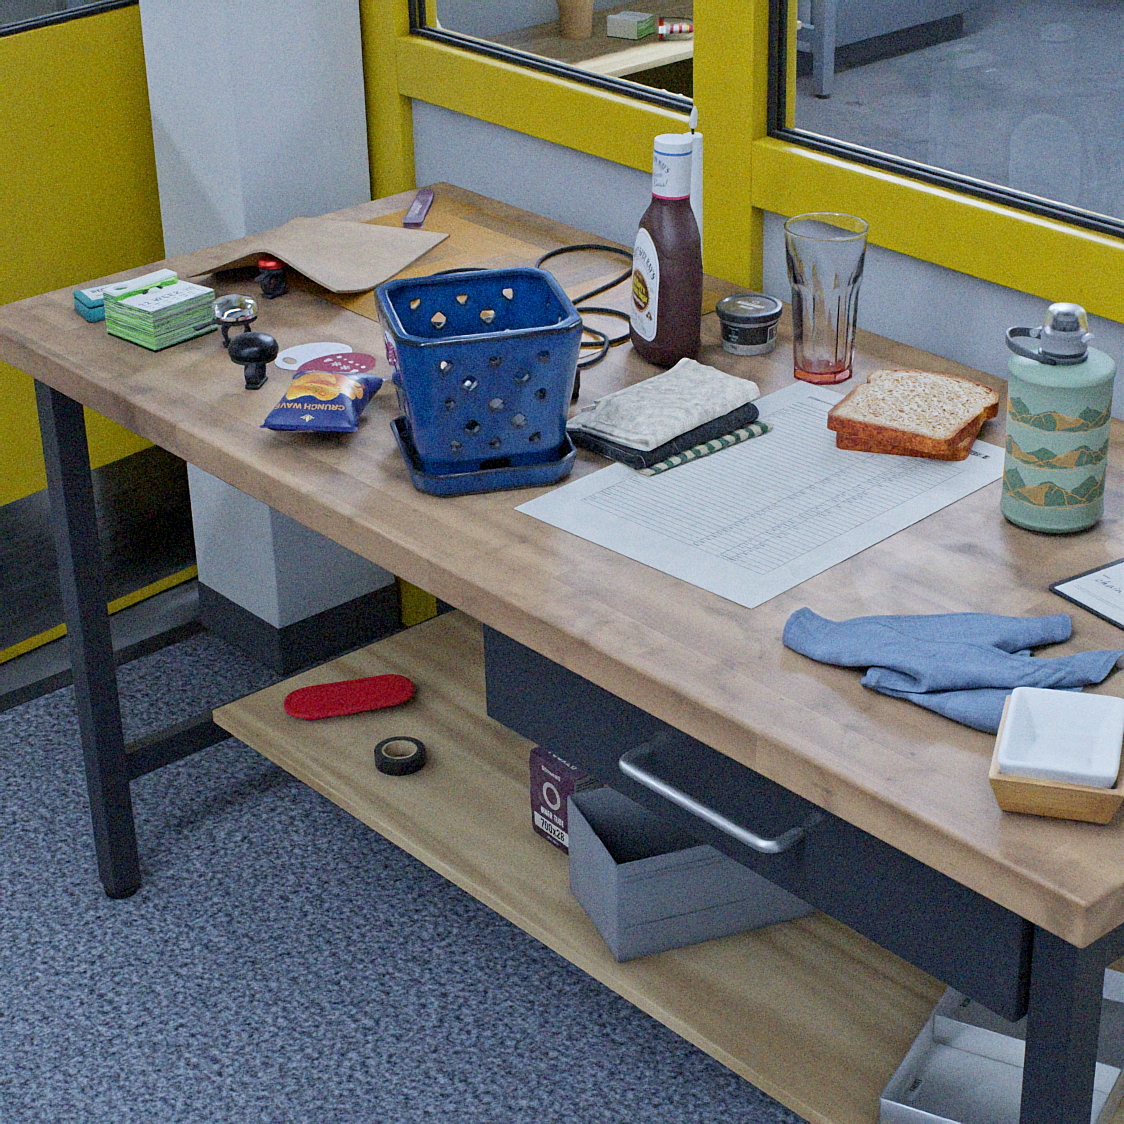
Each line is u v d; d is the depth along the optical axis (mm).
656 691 1960
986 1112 2337
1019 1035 2442
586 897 2642
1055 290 2523
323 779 2922
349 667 3172
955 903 1821
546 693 2156
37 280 3479
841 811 1827
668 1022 2497
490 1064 2768
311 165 3327
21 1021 2860
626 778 2102
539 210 3188
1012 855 1713
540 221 2993
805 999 2510
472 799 2874
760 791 1962
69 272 3518
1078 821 1750
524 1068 2760
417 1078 2748
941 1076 2387
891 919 1885
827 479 2288
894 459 2325
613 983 2555
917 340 2731
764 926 2626
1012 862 1705
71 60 3412
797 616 1996
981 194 2593
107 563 3734
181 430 2443
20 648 3656
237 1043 2813
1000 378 2503
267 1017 2856
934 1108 2344
